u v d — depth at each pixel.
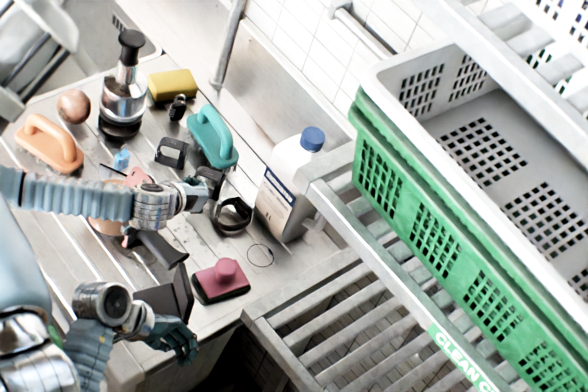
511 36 1.245
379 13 1.565
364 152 1.158
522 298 0.990
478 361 1.081
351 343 2.056
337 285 1.562
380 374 1.470
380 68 1.080
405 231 1.154
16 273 0.988
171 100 1.931
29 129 1.717
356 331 1.512
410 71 1.124
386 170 1.126
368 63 1.640
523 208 1.218
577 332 0.941
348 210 1.180
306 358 1.454
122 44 1.658
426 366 1.502
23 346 0.970
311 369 2.247
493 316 1.080
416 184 1.059
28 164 1.743
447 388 1.485
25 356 0.965
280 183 1.679
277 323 1.482
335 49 1.695
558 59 0.882
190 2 1.975
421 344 1.528
